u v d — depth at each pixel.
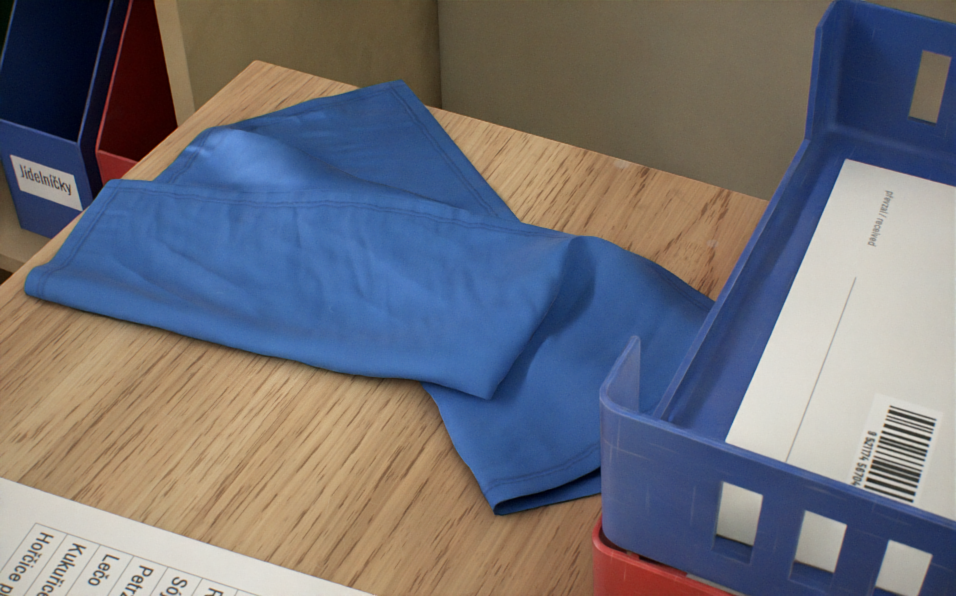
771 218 0.517
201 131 0.700
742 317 0.484
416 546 0.497
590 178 0.662
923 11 0.918
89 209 0.651
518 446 0.529
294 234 0.630
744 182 1.084
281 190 0.651
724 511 0.416
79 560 0.493
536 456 0.525
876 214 0.525
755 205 0.643
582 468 0.518
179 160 0.678
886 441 0.436
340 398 0.554
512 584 0.483
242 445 0.536
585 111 1.116
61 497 0.515
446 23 1.127
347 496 0.515
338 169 0.658
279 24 0.905
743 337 0.476
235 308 0.591
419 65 1.118
